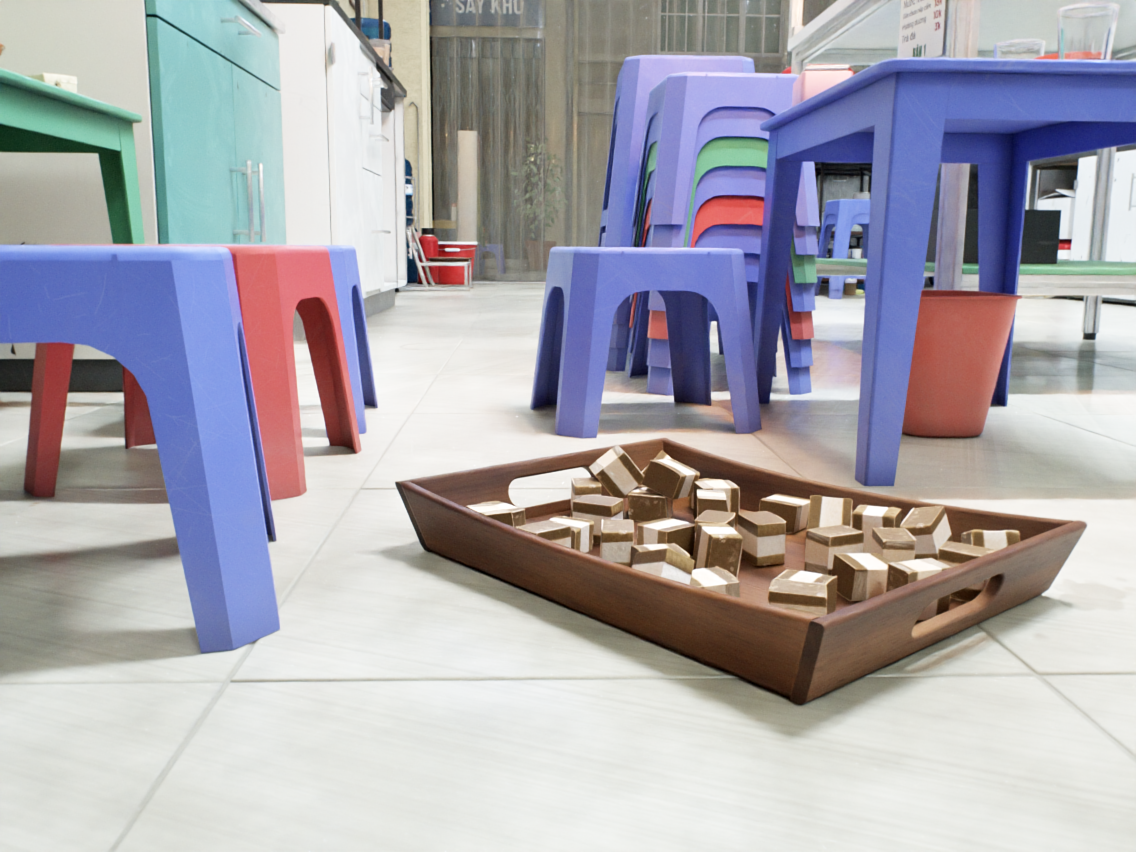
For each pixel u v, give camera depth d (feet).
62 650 2.214
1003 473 4.025
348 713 1.930
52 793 1.642
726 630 2.065
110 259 2.109
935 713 1.954
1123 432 4.939
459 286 20.212
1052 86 3.618
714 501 2.942
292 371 3.597
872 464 3.777
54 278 2.081
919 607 2.100
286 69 8.791
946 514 2.803
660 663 2.169
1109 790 1.681
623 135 7.033
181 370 2.158
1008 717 1.940
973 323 4.588
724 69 6.967
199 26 6.360
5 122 4.021
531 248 36.064
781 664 1.976
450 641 2.281
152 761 1.746
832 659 1.943
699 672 2.125
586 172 37.050
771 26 36.721
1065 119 3.639
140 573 2.732
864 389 3.817
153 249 2.139
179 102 5.997
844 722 1.913
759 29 36.723
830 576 2.375
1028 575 2.449
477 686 2.053
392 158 13.355
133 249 2.128
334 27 8.884
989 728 1.895
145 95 5.692
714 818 1.588
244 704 1.963
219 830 1.542
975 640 2.311
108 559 2.850
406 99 22.863
